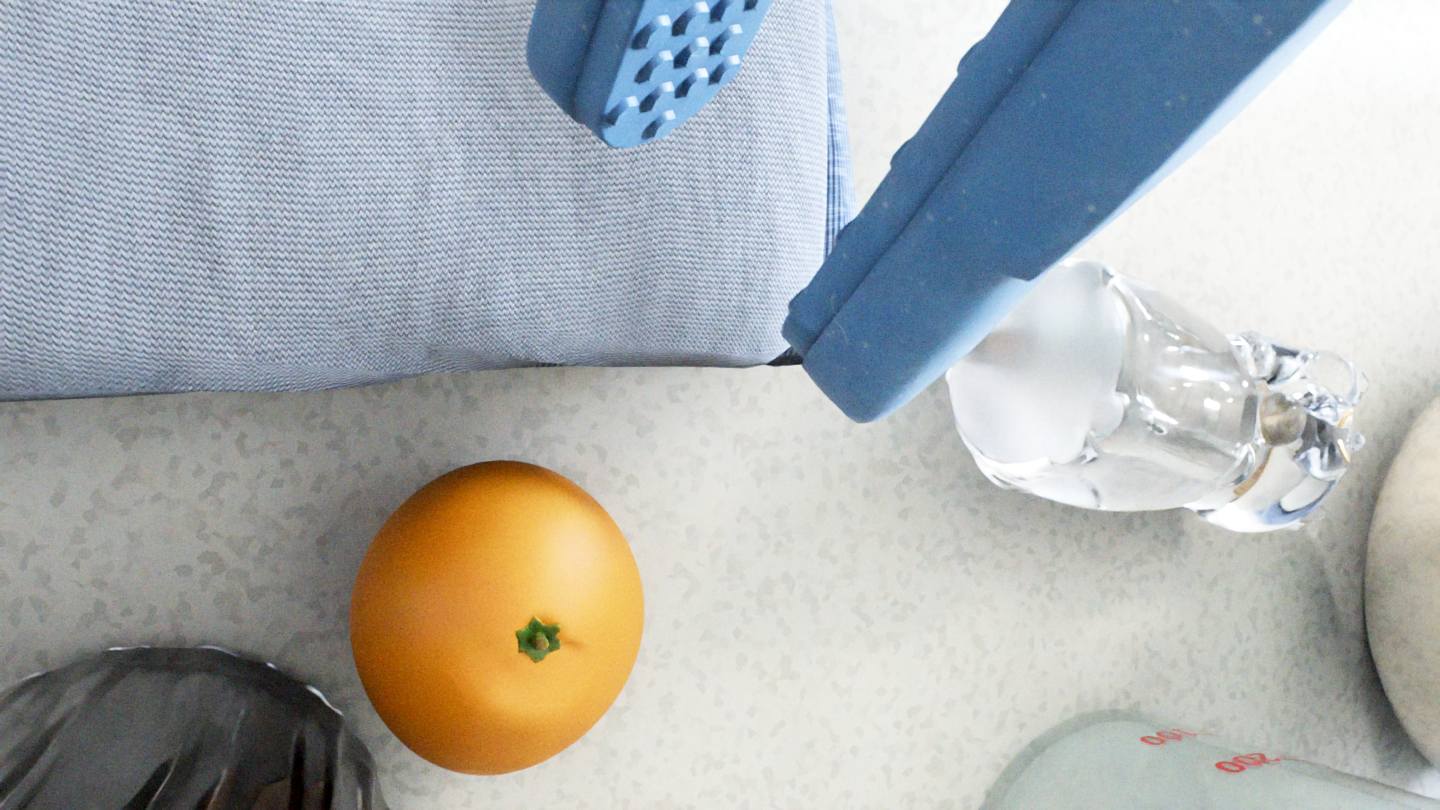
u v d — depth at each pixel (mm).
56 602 178
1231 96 52
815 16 153
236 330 128
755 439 220
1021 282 70
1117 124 55
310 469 191
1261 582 268
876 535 230
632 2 75
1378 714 282
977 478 239
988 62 59
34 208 121
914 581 233
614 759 211
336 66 132
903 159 66
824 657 226
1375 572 260
